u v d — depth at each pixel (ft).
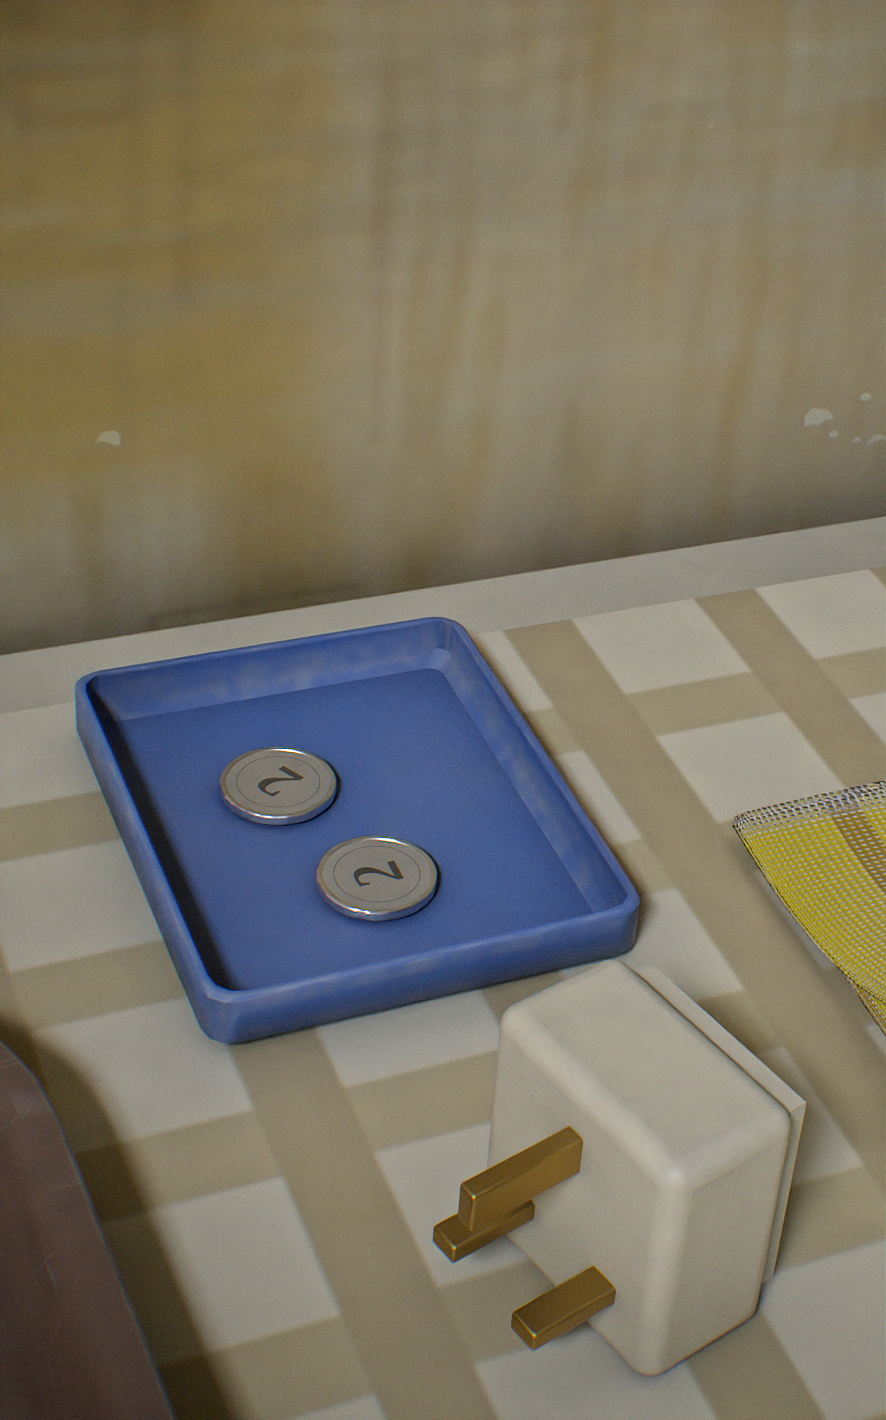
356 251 1.783
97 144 1.649
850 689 1.872
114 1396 1.173
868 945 1.580
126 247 1.700
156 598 1.875
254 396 1.813
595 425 1.969
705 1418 1.283
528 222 1.834
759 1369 1.314
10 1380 1.234
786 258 1.960
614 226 1.870
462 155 1.777
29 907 1.558
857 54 1.880
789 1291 1.363
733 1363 1.316
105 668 1.786
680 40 1.804
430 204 1.788
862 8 1.859
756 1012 1.553
